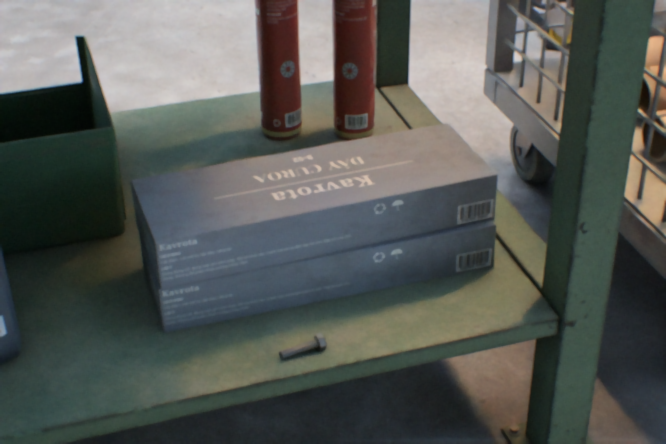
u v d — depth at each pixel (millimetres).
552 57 1494
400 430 1125
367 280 1003
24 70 1875
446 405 1156
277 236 946
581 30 849
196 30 2018
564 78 1437
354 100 1227
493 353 1228
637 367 1206
